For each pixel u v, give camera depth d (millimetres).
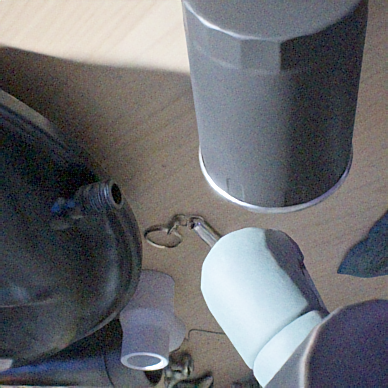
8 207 361
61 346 505
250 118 301
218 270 102
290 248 105
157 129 426
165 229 512
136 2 347
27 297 423
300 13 270
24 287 420
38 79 393
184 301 614
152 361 561
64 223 378
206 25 273
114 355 601
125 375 601
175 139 433
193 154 445
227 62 281
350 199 482
